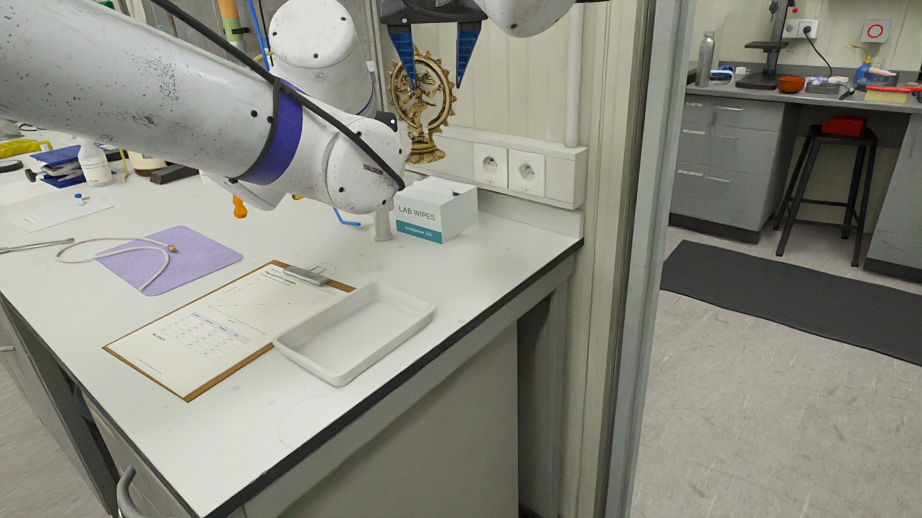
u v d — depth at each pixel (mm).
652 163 944
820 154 3126
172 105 401
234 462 609
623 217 1048
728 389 2021
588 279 1128
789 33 2957
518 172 1072
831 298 2526
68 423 1359
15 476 1792
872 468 1683
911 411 1887
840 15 2834
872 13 2750
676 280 2722
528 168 1057
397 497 845
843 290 2581
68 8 352
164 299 936
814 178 3191
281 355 781
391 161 561
